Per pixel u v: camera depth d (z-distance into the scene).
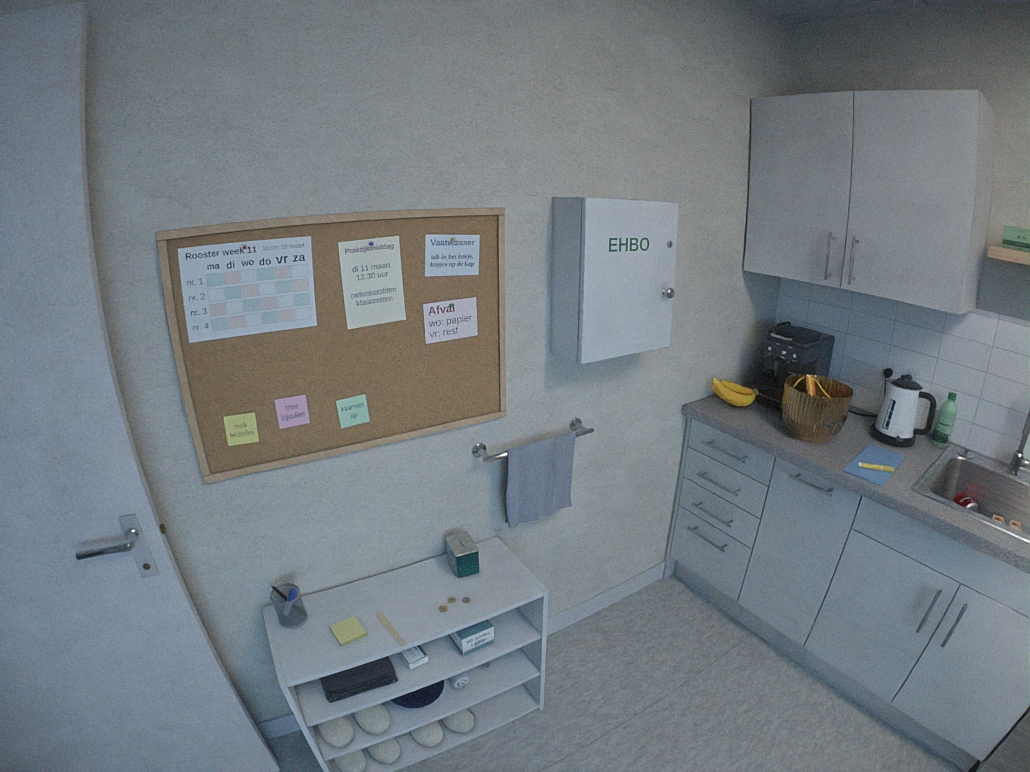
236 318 1.022
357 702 1.150
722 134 1.666
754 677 1.631
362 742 1.193
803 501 1.547
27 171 0.602
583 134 1.369
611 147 1.432
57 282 0.688
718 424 1.786
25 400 0.696
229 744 1.112
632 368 1.733
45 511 0.753
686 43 1.467
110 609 0.867
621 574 2.069
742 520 1.790
